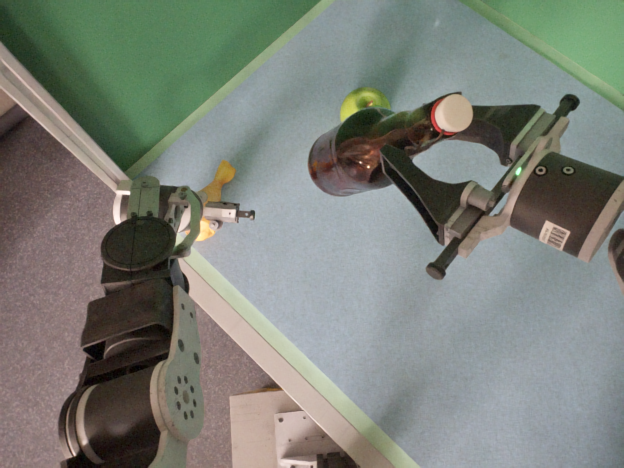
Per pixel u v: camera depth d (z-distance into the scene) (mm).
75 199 1476
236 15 667
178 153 721
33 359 1326
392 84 754
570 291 648
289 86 756
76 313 1365
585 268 657
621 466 580
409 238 674
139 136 685
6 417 1279
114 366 347
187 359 350
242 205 693
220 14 640
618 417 597
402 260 664
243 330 643
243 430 825
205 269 668
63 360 1324
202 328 1347
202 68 690
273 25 754
